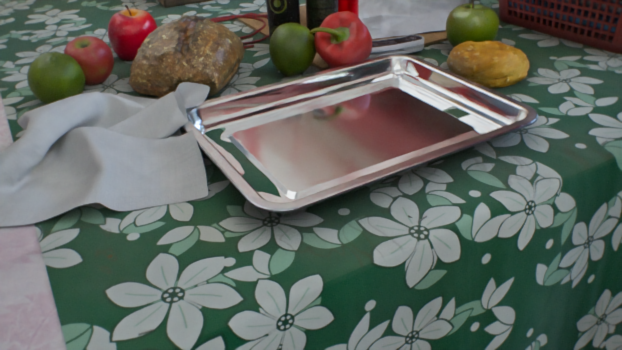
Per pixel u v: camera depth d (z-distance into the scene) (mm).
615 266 702
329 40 798
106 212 550
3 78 877
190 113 678
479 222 526
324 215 531
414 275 503
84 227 530
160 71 750
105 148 604
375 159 608
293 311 447
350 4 951
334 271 464
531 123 615
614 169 610
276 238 504
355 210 536
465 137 648
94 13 1182
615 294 733
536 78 788
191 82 749
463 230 518
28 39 1046
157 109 662
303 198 506
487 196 547
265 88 726
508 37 945
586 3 871
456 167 596
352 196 557
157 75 753
